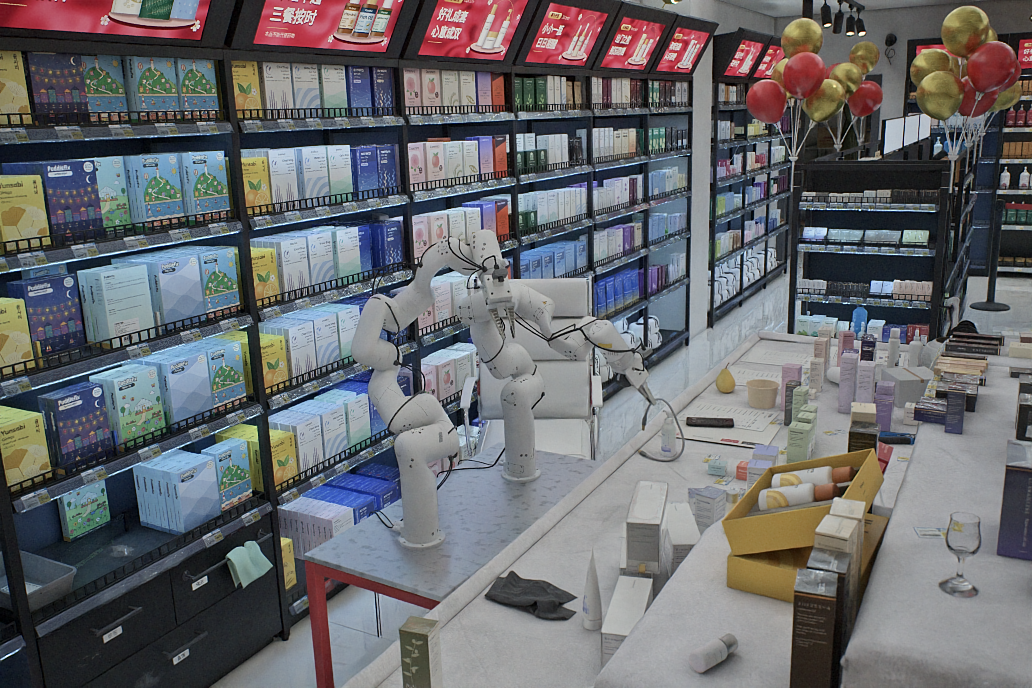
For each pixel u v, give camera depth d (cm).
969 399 206.4
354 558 238.1
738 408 319.0
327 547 244.8
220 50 273.2
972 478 171.0
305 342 322.4
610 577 207.3
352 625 332.0
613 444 502.7
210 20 263.6
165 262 265.6
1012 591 131.6
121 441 258.6
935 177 517.7
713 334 737.5
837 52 989.5
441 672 162.8
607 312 568.5
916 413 202.2
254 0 272.9
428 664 158.0
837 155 622.3
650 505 191.7
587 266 525.5
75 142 277.9
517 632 186.6
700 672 140.7
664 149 620.6
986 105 471.7
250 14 274.8
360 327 248.2
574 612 193.1
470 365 424.1
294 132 360.7
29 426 233.2
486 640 184.2
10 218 223.5
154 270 264.5
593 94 516.5
